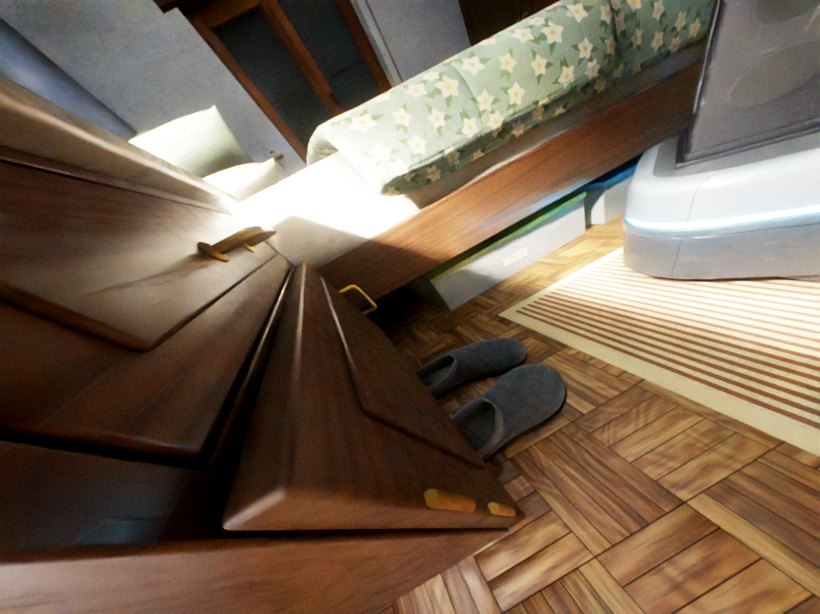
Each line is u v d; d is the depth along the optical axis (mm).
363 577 104
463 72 373
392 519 77
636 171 427
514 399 339
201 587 54
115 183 135
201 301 101
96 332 59
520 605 228
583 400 352
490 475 211
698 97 320
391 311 896
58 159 109
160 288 87
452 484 119
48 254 63
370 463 76
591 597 215
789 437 238
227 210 332
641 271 453
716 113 299
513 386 364
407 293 968
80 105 1301
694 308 387
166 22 1626
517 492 298
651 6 424
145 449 51
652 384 330
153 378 63
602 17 390
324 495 53
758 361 296
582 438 315
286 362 95
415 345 650
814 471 218
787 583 183
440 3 2010
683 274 400
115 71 1666
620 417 315
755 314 341
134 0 1543
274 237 449
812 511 203
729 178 286
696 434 271
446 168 453
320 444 64
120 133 1478
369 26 1947
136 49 1645
